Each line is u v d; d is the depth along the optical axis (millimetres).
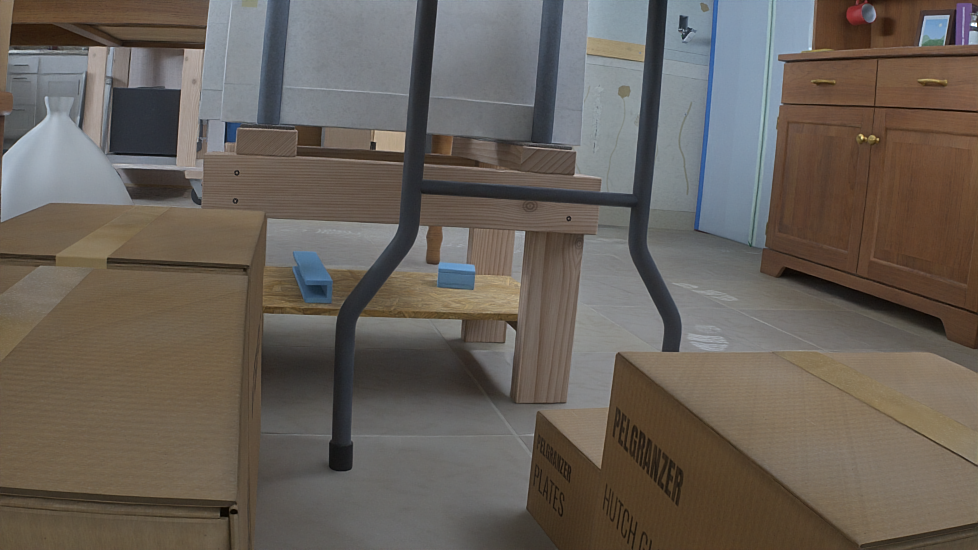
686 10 4220
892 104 2352
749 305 2385
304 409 1228
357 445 1111
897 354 680
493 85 1288
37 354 383
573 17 1301
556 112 1310
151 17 1657
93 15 1621
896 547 326
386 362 1519
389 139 5896
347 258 2608
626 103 4226
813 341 1967
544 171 1252
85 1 1610
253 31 1177
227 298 557
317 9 1206
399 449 1112
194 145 3650
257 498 913
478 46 1275
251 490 752
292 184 1162
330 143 5773
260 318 1038
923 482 389
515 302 1452
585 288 2442
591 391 1448
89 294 522
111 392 347
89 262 653
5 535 240
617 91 4203
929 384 585
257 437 964
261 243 939
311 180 1168
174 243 759
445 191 997
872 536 328
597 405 1373
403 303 1367
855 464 416
